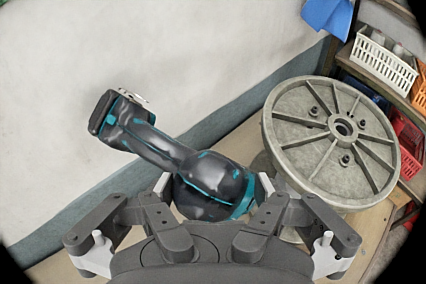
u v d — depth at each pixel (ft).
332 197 0.754
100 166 1.172
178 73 1.220
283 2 1.521
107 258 0.235
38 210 0.934
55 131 0.836
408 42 2.282
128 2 0.764
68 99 0.815
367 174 0.831
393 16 2.305
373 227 1.227
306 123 1.095
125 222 0.379
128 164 1.346
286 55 2.101
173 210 1.540
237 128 2.094
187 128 1.591
